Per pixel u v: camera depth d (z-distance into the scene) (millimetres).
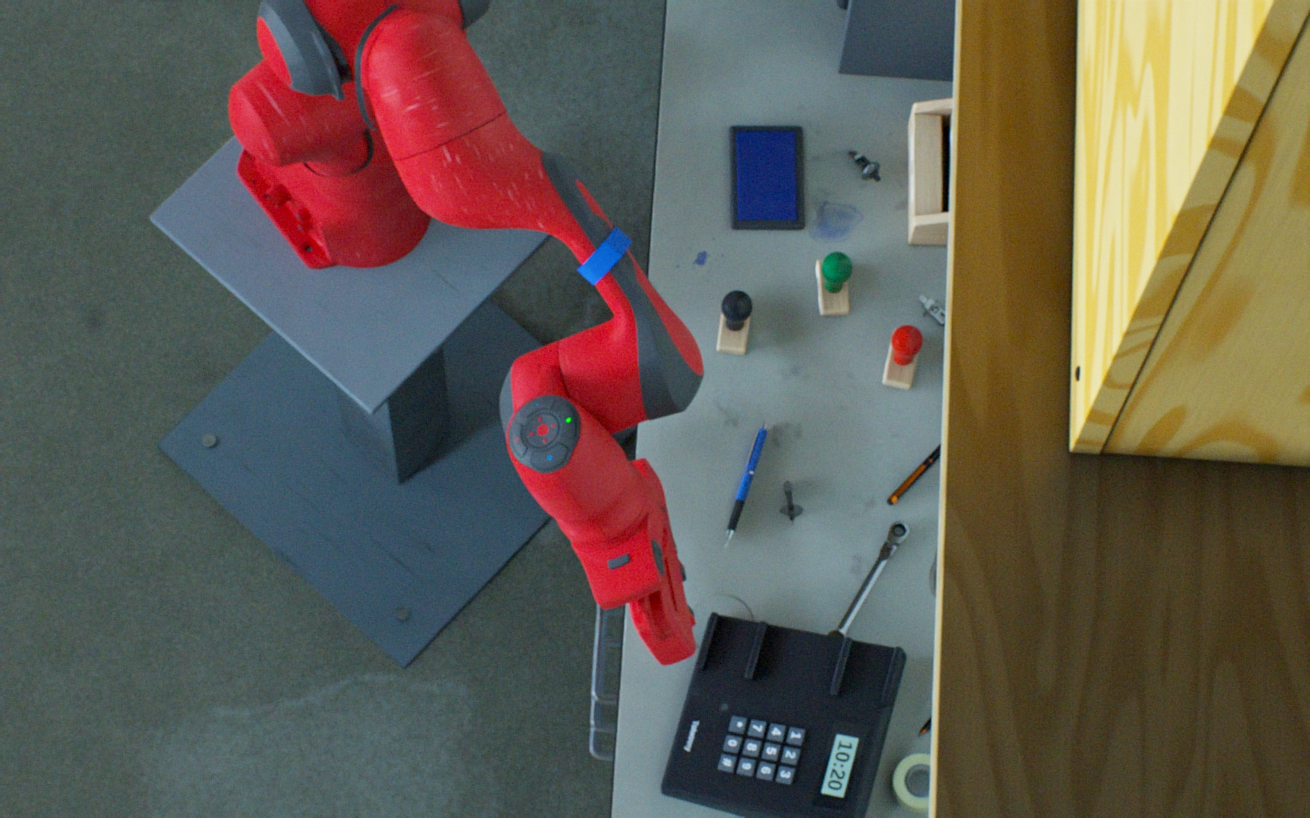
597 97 4453
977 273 1598
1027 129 1626
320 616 4186
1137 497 1561
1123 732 1520
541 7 4498
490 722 4144
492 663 4171
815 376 3335
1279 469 1568
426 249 3553
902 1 3289
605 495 2852
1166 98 1341
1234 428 1524
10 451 4251
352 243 3500
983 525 1553
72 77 4440
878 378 3336
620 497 2872
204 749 4121
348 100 3204
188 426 4257
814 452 3306
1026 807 1506
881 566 3259
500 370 4297
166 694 4144
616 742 3196
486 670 4168
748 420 3316
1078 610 1540
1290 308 1383
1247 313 1391
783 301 3362
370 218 3456
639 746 3194
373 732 4135
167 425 4270
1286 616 1542
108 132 4413
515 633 4186
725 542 3264
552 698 4157
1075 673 1529
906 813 3179
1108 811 1507
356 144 3285
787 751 3140
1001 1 1651
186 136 4415
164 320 4321
